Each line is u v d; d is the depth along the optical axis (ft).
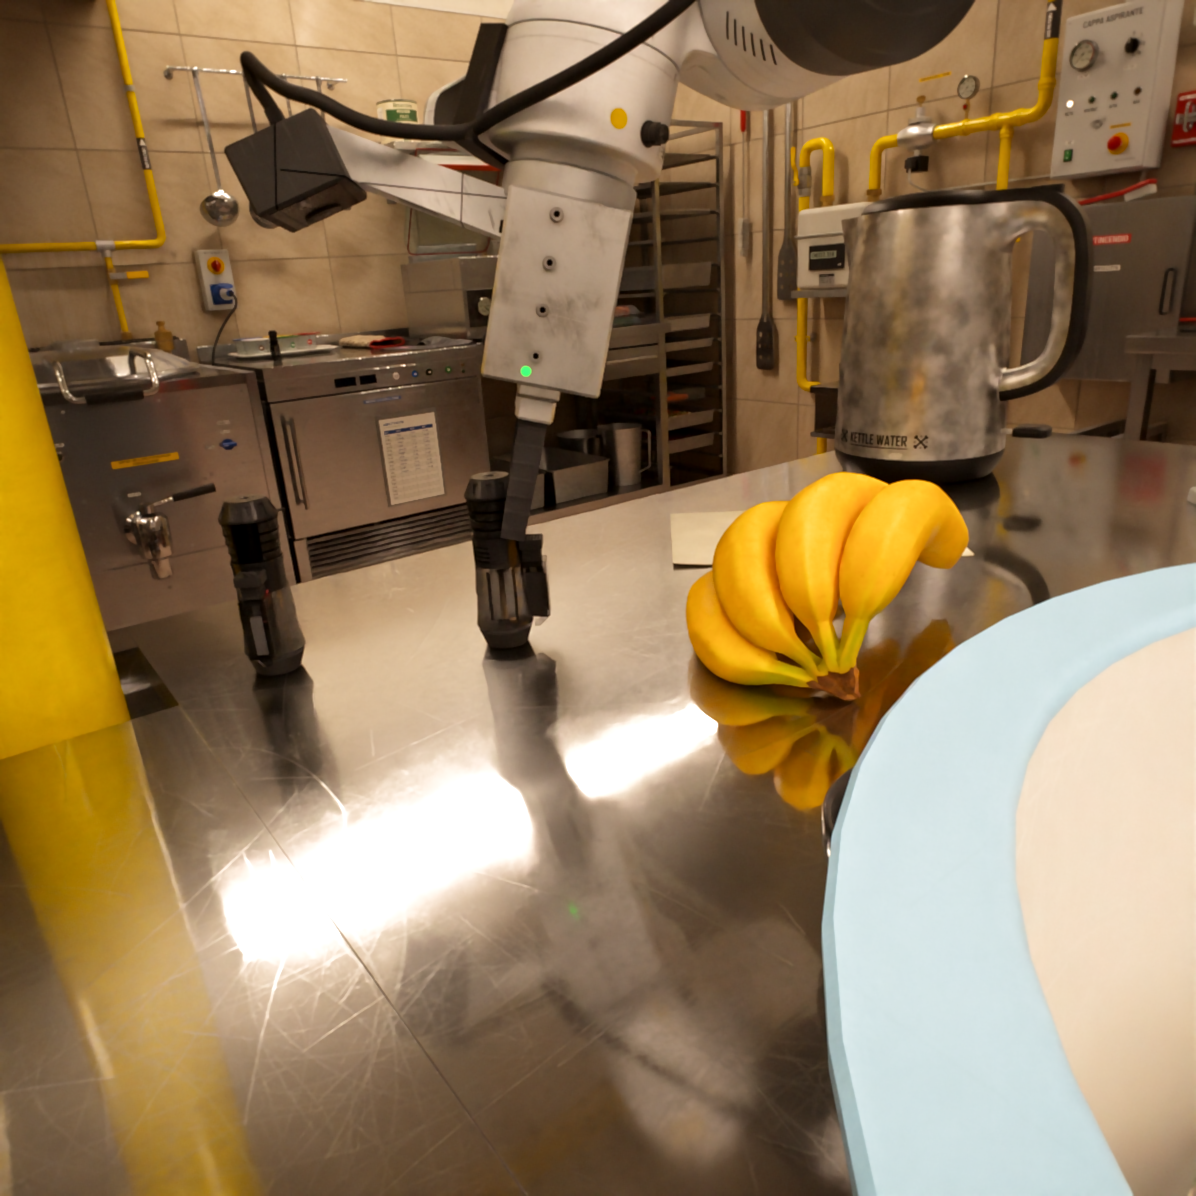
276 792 1.222
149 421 8.123
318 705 1.473
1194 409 8.886
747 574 1.406
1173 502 2.292
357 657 1.658
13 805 1.233
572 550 2.226
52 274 9.817
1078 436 3.164
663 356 12.453
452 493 10.576
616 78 1.293
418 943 0.921
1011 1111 0.202
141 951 0.936
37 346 9.893
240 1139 0.719
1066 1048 0.472
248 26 10.386
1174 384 8.971
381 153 1.377
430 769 1.254
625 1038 0.790
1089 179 9.113
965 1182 0.188
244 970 0.900
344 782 1.235
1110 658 0.434
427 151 11.107
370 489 9.933
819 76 1.326
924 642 1.559
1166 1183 0.583
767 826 1.076
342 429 9.573
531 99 1.278
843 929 0.261
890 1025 0.227
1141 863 0.492
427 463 10.270
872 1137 0.199
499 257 1.318
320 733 1.378
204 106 10.021
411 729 1.372
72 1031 0.838
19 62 9.210
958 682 0.407
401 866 1.047
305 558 9.709
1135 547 1.973
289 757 1.313
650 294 12.738
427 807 1.162
